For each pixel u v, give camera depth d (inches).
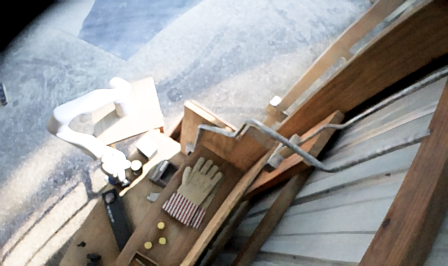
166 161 56.72
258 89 95.00
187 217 42.56
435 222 13.57
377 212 20.83
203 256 93.61
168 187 42.35
